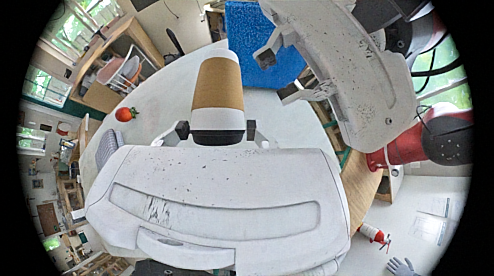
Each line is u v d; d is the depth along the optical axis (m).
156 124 0.260
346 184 0.281
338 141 0.995
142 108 0.266
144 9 0.446
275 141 0.085
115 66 0.415
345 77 0.051
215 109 0.089
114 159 0.052
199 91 0.090
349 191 0.277
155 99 0.273
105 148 0.172
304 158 0.064
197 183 0.051
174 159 0.060
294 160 0.063
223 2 0.645
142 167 0.053
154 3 0.457
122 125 0.254
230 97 0.094
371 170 0.284
